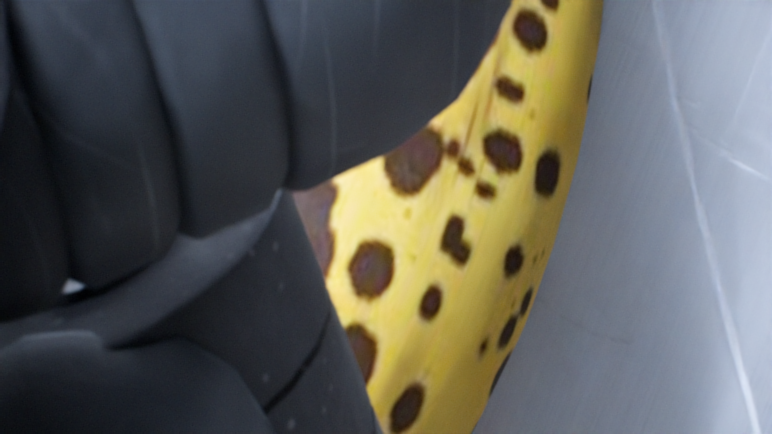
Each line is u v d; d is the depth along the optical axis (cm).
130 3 8.9
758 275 23.9
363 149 9.8
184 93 9.0
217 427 10.4
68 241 9.3
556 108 20.7
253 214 9.9
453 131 19.9
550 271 23.8
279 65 9.3
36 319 11.2
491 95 20.1
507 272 20.6
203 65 9.0
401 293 19.9
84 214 9.1
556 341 23.8
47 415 10.2
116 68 8.9
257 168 9.5
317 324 11.5
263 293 11.0
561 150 20.9
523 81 20.4
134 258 9.5
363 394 12.0
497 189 20.3
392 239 19.8
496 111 20.2
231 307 10.9
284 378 11.2
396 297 19.9
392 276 19.8
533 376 23.7
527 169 20.5
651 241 23.9
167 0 8.9
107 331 10.8
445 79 9.8
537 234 20.8
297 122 9.5
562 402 23.7
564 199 21.2
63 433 10.1
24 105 8.8
